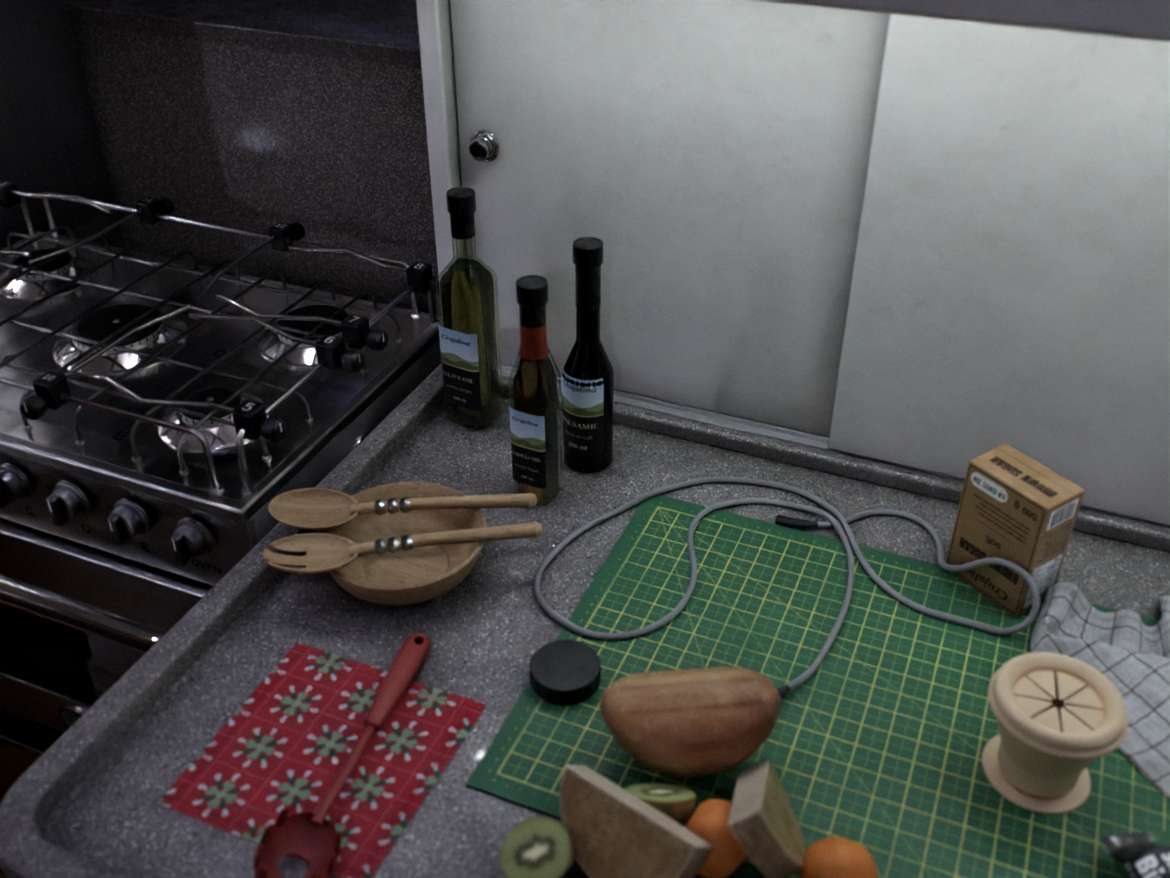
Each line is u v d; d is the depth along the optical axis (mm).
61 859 905
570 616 1172
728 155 1249
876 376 1295
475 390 1412
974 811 973
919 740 1036
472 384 1408
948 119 1117
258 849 893
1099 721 941
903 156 1153
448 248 1433
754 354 1368
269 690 1089
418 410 1433
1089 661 1101
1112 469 1242
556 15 1242
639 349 1429
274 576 1212
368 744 1036
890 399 1303
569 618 1166
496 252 1437
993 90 1087
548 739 1038
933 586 1204
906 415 1306
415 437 1433
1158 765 1008
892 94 1125
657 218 1323
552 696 1067
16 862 903
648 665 1113
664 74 1229
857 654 1124
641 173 1301
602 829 908
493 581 1216
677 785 972
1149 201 1085
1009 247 1159
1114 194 1094
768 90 1194
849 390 1318
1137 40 1018
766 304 1327
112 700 1041
